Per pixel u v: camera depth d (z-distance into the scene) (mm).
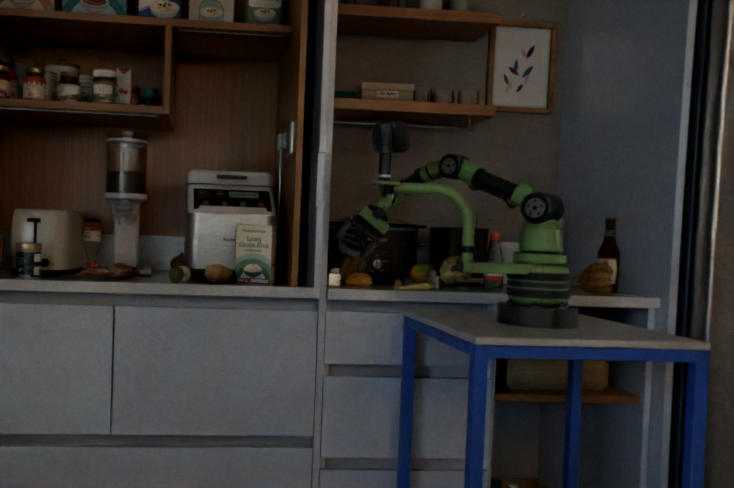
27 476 1879
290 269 1977
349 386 1945
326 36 1827
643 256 2080
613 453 2161
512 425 2610
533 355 1446
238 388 1918
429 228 2561
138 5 2320
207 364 1908
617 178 2221
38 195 2425
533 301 1639
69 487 1890
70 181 2432
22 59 2264
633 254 2127
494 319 1759
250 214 2043
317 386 1938
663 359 1474
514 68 2552
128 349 1888
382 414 1957
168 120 2230
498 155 2572
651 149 2061
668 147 1987
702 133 1925
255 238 1964
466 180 1804
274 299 1964
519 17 2557
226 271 1943
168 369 1900
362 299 1918
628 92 2181
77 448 1887
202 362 1907
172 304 1940
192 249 2031
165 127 2387
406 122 2523
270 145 2487
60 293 1912
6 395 1865
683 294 1973
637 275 2105
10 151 2410
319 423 1942
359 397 1949
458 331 1525
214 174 2137
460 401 1975
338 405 1945
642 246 2086
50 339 1869
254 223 2046
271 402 1928
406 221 2552
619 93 2227
